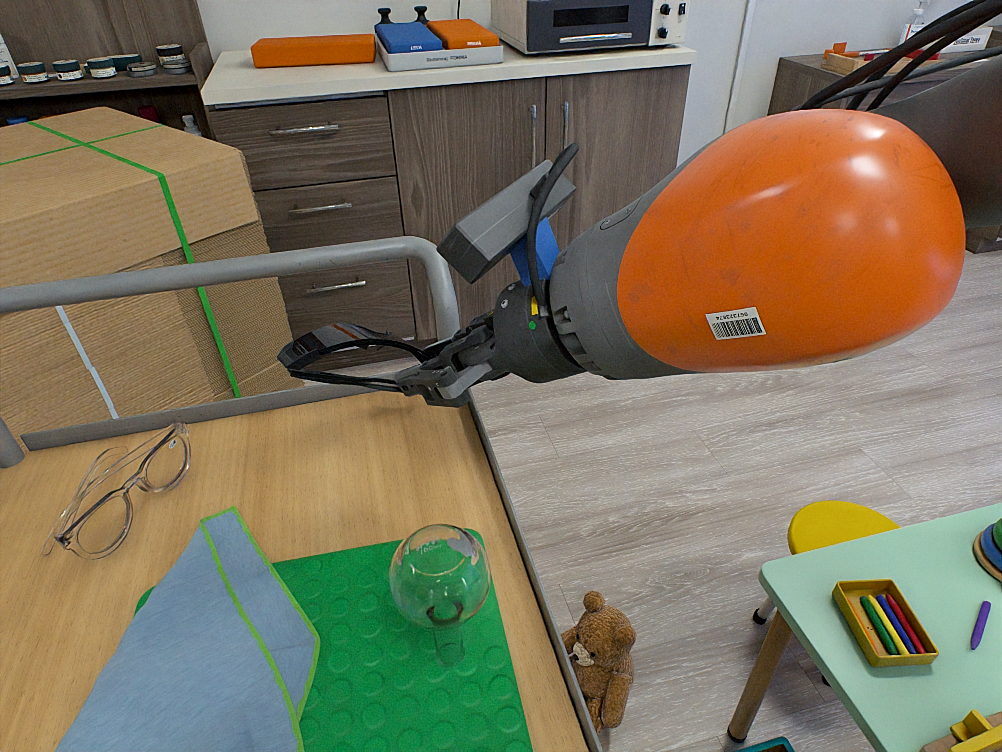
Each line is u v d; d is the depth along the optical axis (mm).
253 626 471
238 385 1535
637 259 328
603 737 1162
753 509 1586
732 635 1317
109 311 1236
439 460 619
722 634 1319
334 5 1925
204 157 1296
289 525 558
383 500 579
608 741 1156
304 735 412
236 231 1387
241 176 1340
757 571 1440
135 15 1798
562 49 1694
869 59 2220
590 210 1954
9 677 453
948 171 325
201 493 592
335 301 1915
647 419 1871
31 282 1109
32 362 1161
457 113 1688
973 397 1915
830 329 280
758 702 1062
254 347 1538
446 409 682
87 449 645
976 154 307
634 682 1243
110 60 1720
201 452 637
